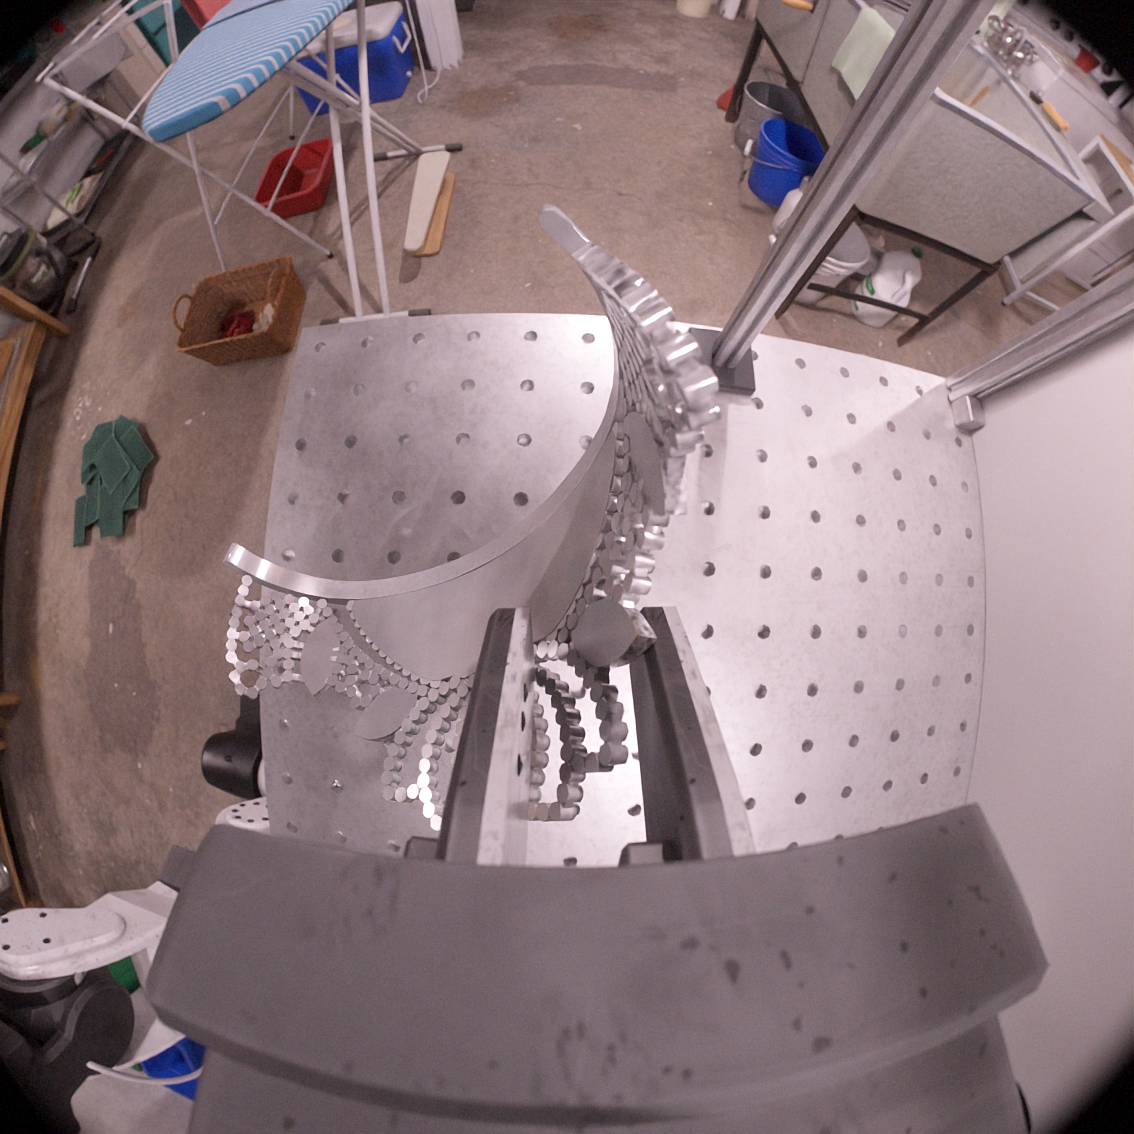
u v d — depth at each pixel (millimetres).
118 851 1084
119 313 1229
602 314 1209
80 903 1056
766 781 352
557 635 109
